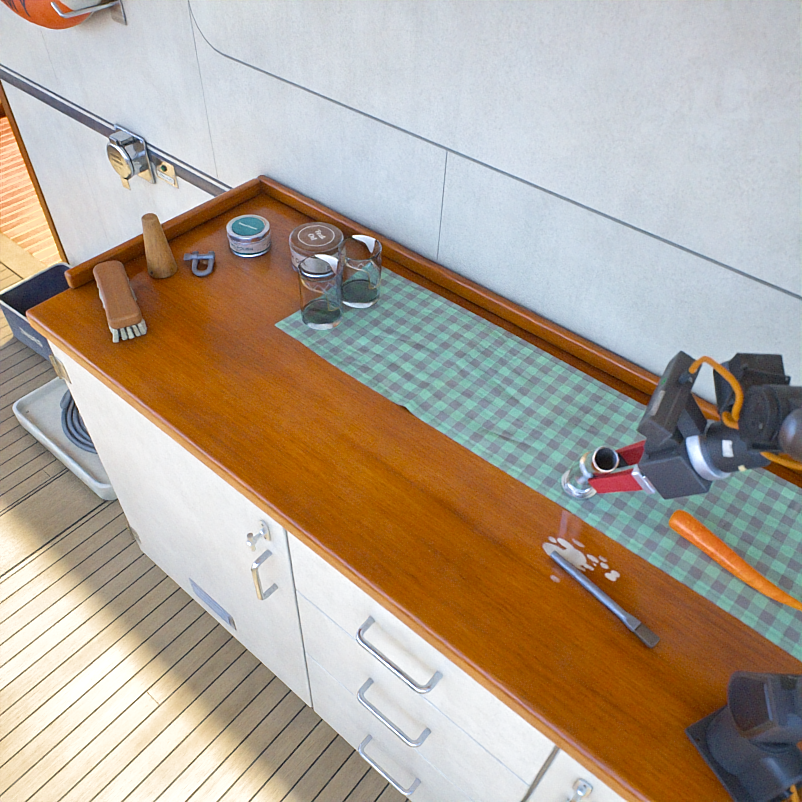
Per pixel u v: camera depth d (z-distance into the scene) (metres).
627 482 0.864
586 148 0.981
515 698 0.801
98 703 1.645
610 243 1.048
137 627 1.775
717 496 1.003
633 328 1.107
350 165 1.318
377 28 1.097
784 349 0.963
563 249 1.109
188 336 1.193
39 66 1.885
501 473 1.018
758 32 0.772
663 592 0.897
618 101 0.915
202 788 1.532
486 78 1.022
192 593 1.681
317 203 1.429
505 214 1.145
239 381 1.125
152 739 1.596
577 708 0.794
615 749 0.765
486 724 0.929
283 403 1.096
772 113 0.807
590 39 0.894
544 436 1.069
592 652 0.839
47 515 1.988
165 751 1.580
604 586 0.900
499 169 1.097
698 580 0.910
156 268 1.282
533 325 1.212
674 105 0.872
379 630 0.993
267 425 1.064
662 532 0.958
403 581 0.894
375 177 1.292
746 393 0.708
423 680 0.990
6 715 1.619
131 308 1.162
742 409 0.715
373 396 1.113
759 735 0.650
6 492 2.038
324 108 1.278
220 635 1.769
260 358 1.163
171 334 1.195
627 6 0.844
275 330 1.212
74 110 1.893
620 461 0.919
